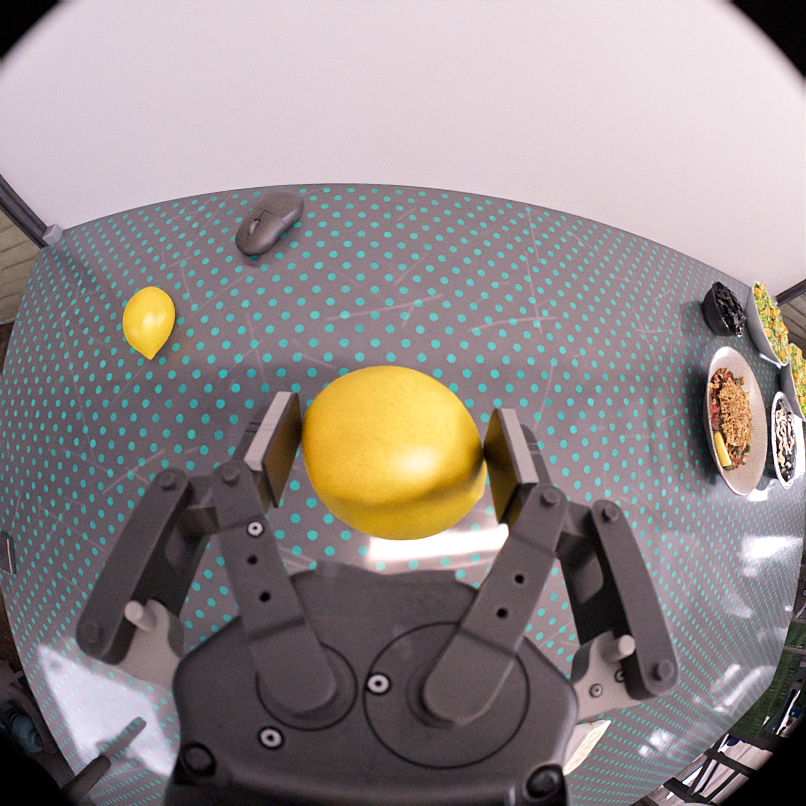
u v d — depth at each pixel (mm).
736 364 426
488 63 239
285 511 334
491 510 359
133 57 156
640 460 395
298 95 279
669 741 278
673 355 446
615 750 279
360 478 108
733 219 371
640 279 472
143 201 386
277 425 105
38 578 253
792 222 292
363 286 400
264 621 51
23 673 571
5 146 149
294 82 259
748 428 385
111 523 299
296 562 323
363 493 109
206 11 139
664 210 417
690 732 282
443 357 391
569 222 475
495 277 426
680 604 353
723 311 424
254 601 54
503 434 110
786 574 393
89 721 199
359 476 108
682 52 137
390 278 406
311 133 339
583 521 85
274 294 385
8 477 275
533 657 52
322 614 59
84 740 178
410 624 59
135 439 327
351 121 327
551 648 326
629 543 72
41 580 253
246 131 317
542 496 86
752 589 373
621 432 400
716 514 395
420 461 108
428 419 113
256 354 367
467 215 446
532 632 330
